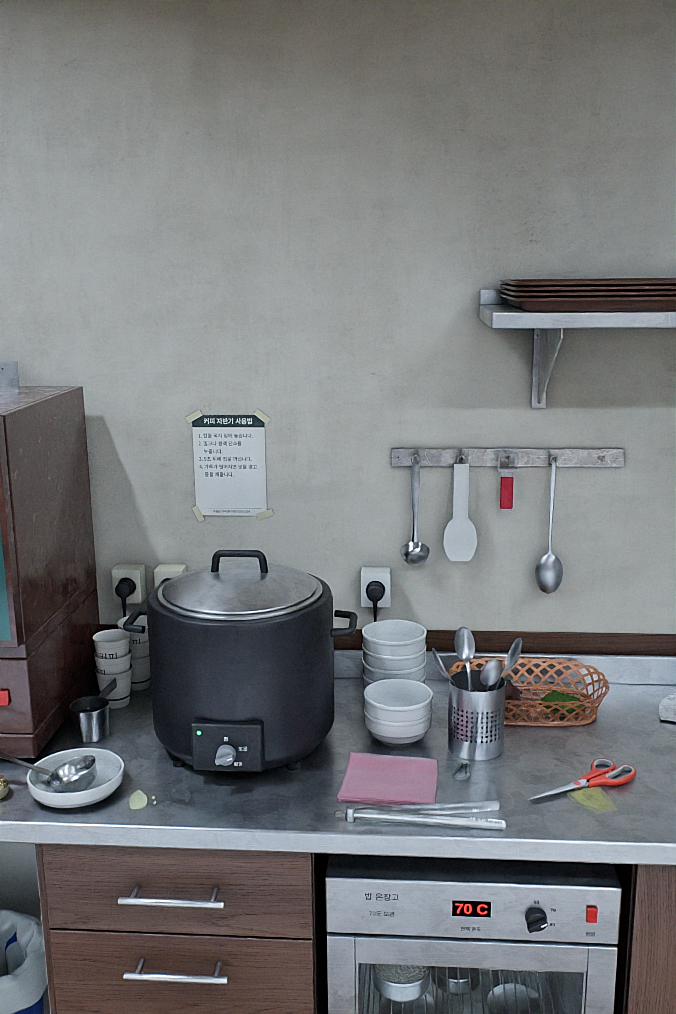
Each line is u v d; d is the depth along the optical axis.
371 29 1.806
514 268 1.886
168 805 1.596
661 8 1.761
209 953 1.610
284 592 1.676
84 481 1.970
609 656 2.025
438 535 2.023
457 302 1.910
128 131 1.881
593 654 2.036
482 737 1.806
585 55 1.789
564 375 1.927
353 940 1.569
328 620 1.708
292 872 1.562
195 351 1.971
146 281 1.946
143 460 2.033
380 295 1.918
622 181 1.835
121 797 1.621
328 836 1.514
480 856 1.502
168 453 2.026
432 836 1.503
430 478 1.996
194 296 1.946
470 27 1.792
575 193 1.846
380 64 1.819
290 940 1.593
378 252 1.899
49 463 1.778
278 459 2.011
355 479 2.008
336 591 2.069
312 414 1.983
